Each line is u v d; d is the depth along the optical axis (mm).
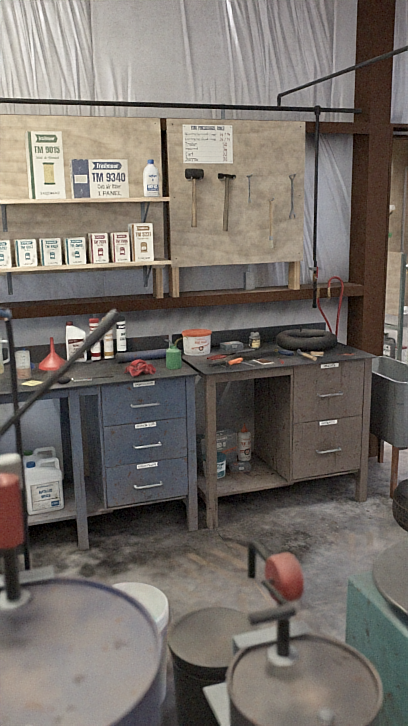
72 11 3638
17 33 3568
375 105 4109
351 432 3839
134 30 3758
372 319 4429
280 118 4175
